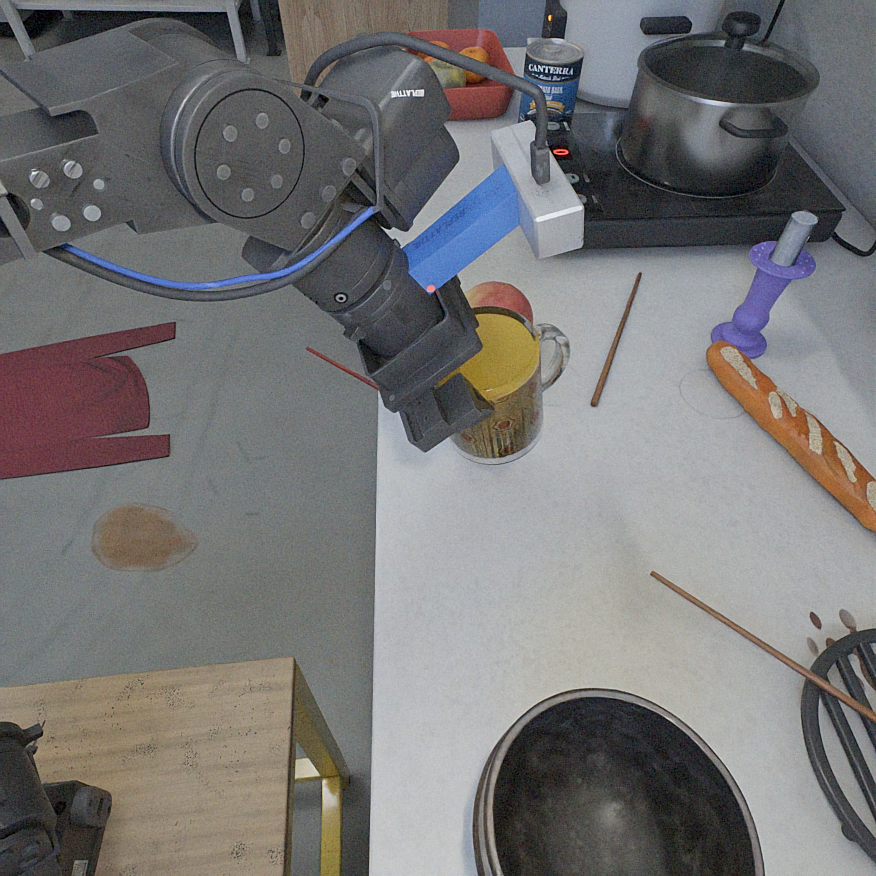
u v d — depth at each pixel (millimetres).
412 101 284
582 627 473
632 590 493
